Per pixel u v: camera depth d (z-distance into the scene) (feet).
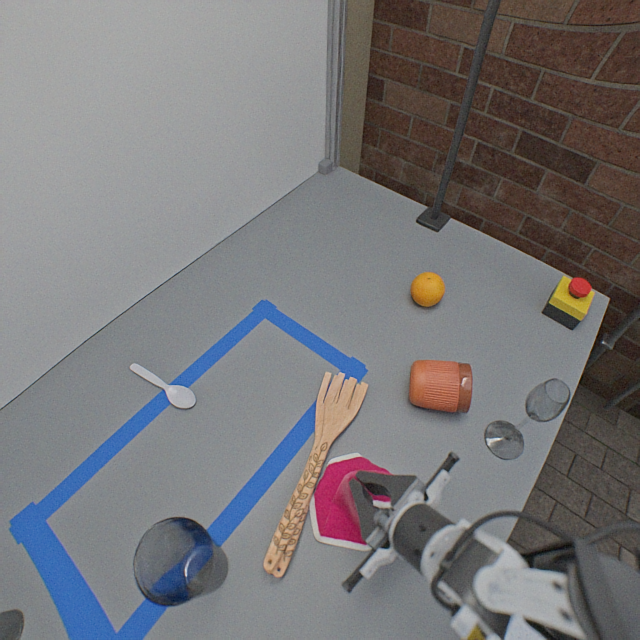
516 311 2.497
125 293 2.410
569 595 0.858
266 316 2.461
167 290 2.586
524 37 3.055
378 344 2.341
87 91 1.628
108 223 2.072
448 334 2.388
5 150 1.502
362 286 2.618
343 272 2.695
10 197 1.598
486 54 3.319
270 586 1.608
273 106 2.594
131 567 1.633
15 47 1.402
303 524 1.761
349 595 1.589
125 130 1.875
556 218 3.875
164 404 2.105
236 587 1.602
